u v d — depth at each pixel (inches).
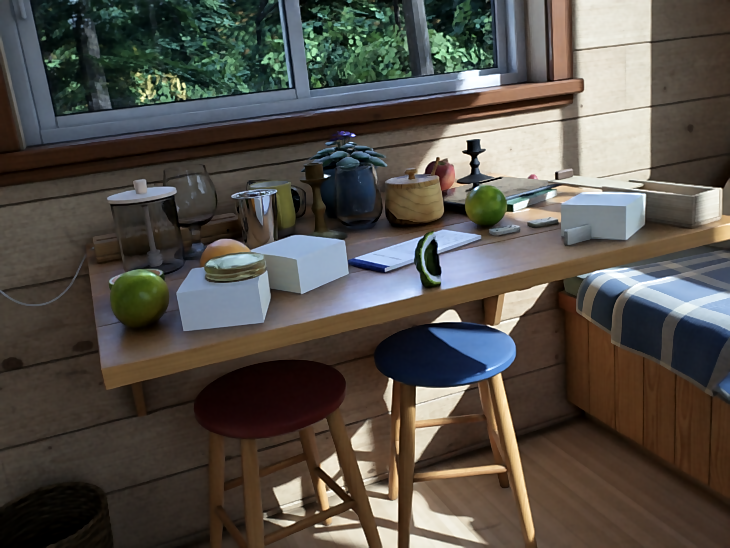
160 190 45.42
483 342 60.12
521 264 39.62
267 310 36.54
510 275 38.15
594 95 72.51
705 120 78.66
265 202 46.85
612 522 63.31
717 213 43.91
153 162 57.46
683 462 64.55
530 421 78.82
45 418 59.32
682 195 43.02
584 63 71.23
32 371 58.11
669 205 43.93
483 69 72.84
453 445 75.61
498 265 39.89
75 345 58.91
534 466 72.98
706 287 63.79
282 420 50.32
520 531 63.44
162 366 32.18
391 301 35.89
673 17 74.05
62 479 60.95
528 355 76.68
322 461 70.09
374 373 70.08
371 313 35.53
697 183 80.23
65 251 57.02
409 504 58.26
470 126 68.04
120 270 47.74
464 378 54.63
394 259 42.26
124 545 64.35
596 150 74.10
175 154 57.96
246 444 50.93
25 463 59.50
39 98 57.41
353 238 49.56
